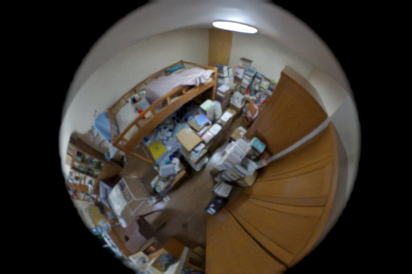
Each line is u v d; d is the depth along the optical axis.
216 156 2.541
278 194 0.656
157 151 2.062
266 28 0.271
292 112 0.670
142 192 1.983
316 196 0.229
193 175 2.309
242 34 1.288
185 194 2.087
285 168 0.849
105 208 1.311
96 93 0.718
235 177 1.502
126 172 2.170
